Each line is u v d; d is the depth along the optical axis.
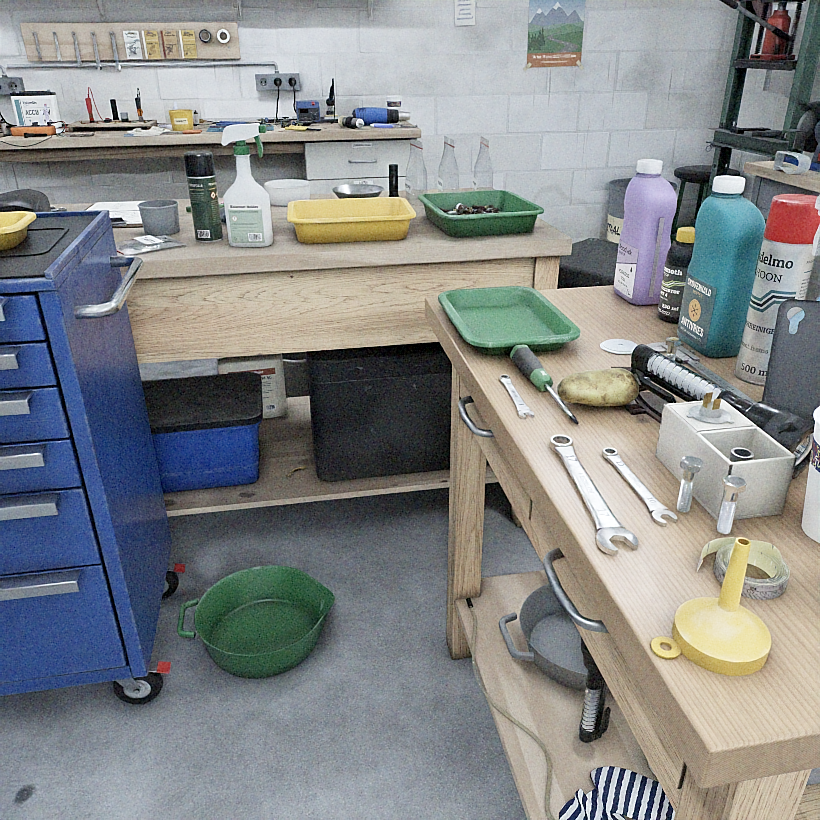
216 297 1.669
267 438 2.230
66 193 3.731
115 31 3.429
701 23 3.908
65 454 1.215
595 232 4.332
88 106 3.385
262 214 1.641
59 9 3.380
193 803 1.354
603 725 1.236
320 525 2.128
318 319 1.736
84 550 1.303
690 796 0.618
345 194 2.047
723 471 0.694
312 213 1.862
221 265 1.609
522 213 1.732
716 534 0.695
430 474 2.039
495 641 1.472
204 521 2.150
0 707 1.553
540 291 1.367
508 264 1.758
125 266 1.463
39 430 1.188
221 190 3.857
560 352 1.101
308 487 1.984
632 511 0.730
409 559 1.986
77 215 1.463
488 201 1.990
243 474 1.977
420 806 1.346
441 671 1.633
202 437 1.892
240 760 1.435
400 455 2.007
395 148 3.359
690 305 1.100
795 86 3.081
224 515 2.176
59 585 1.287
